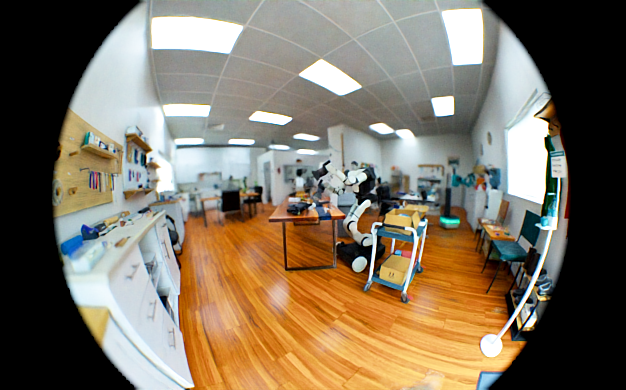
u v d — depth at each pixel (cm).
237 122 413.5
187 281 132.3
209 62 140.7
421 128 456.2
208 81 186.3
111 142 53.3
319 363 61.2
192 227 346.6
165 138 289.9
